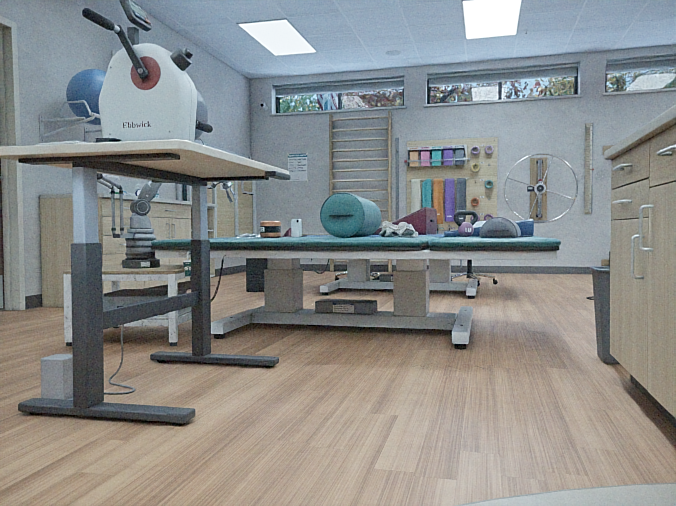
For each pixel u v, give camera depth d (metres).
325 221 3.151
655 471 1.443
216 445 1.620
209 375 2.404
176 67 2.084
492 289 5.812
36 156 1.843
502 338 3.186
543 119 7.785
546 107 7.771
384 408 1.942
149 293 3.255
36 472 1.459
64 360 2.052
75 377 1.846
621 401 2.021
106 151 1.733
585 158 7.649
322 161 8.556
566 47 7.420
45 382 2.068
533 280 6.824
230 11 6.121
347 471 1.439
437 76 8.177
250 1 5.859
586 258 7.712
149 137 2.092
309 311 3.567
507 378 2.329
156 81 2.073
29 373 2.478
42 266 4.688
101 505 1.278
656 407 1.947
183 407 1.972
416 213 5.071
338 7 6.018
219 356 2.579
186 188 6.758
